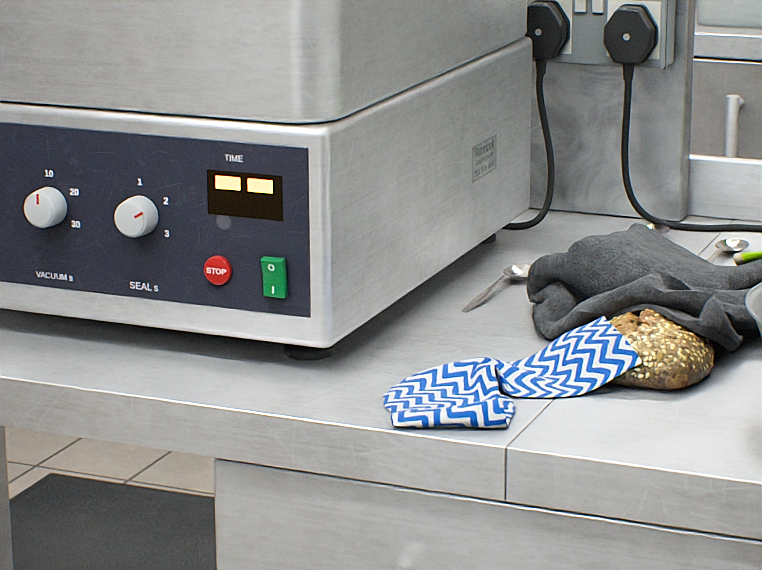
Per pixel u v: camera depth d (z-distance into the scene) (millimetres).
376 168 1516
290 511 1419
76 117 1501
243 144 1450
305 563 1425
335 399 1425
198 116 1468
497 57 1756
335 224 1453
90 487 3612
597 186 1951
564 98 1941
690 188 1946
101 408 1451
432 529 1377
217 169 1463
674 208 1926
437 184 1644
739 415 1388
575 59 1882
